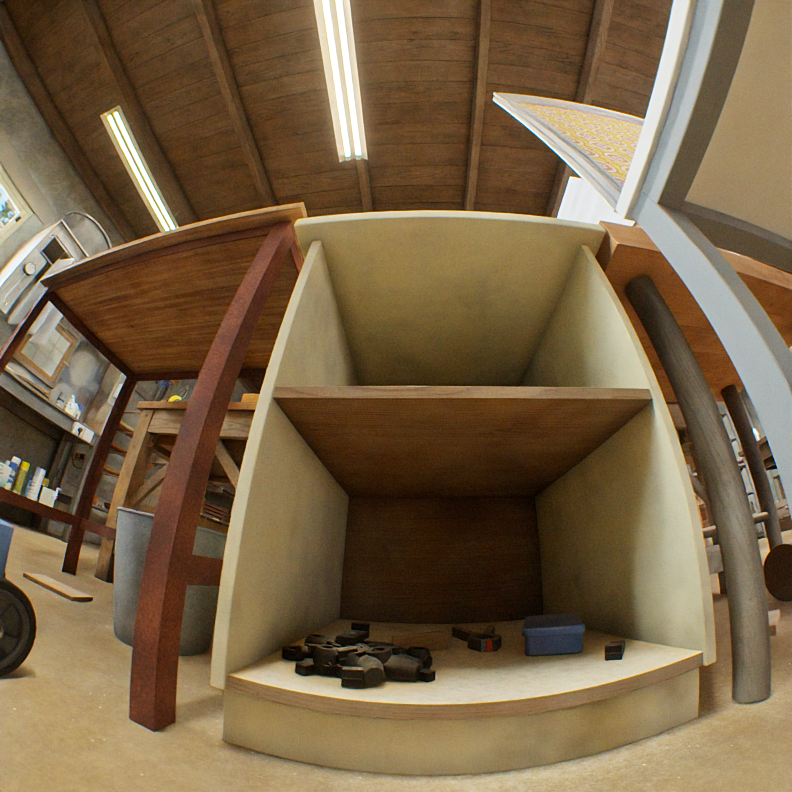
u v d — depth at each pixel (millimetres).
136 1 706
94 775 82
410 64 1422
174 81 1320
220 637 251
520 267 613
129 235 2402
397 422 448
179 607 281
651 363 782
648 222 338
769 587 432
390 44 1300
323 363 632
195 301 820
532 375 877
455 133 1861
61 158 1411
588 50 1115
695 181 295
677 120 220
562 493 655
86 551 1410
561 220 521
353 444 526
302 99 1626
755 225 310
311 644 318
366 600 721
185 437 361
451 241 574
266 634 331
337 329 740
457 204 2422
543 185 2154
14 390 1138
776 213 275
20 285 1093
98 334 925
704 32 114
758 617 189
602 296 487
